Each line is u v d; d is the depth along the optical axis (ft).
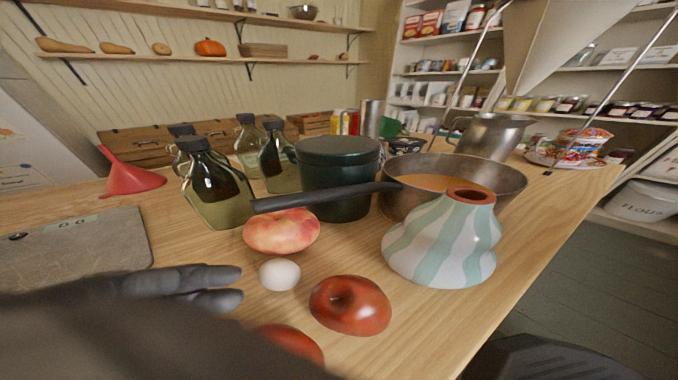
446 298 0.751
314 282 0.820
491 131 1.609
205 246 1.010
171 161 5.519
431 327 0.665
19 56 4.253
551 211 1.212
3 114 2.979
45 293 0.249
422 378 0.553
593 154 4.360
